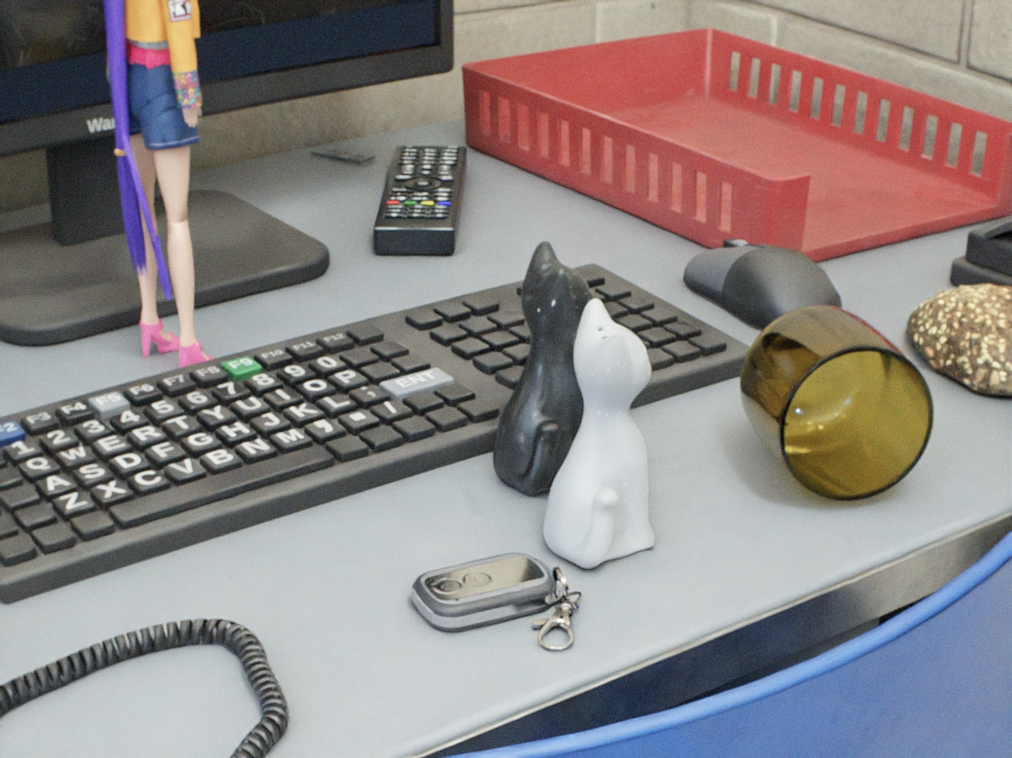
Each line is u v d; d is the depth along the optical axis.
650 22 1.512
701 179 1.251
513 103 1.252
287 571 0.773
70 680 0.692
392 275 1.085
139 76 0.866
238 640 0.723
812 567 0.781
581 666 0.711
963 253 1.143
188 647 0.719
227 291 1.040
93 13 0.995
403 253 1.112
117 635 0.708
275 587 0.761
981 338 0.940
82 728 0.669
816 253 1.109
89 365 0.965
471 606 0.728
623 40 1.372
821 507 0.830
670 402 0.928
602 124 1.176
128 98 0.877
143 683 0.696
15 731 0.666
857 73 1.302
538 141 1.244
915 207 1.211
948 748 0.728
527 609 0.740
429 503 0.828
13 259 1.074
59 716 0.675
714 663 0.744
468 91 1.293
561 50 1.340
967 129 1.231
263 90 1.088
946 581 0.824
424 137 1.347
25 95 0.992
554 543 0.779
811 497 0.839
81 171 1.075
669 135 1.347
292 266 1.062
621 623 0.739
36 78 0.992
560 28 1.458
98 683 0.696
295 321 1.019
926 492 0.845
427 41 1.141
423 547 0.792
